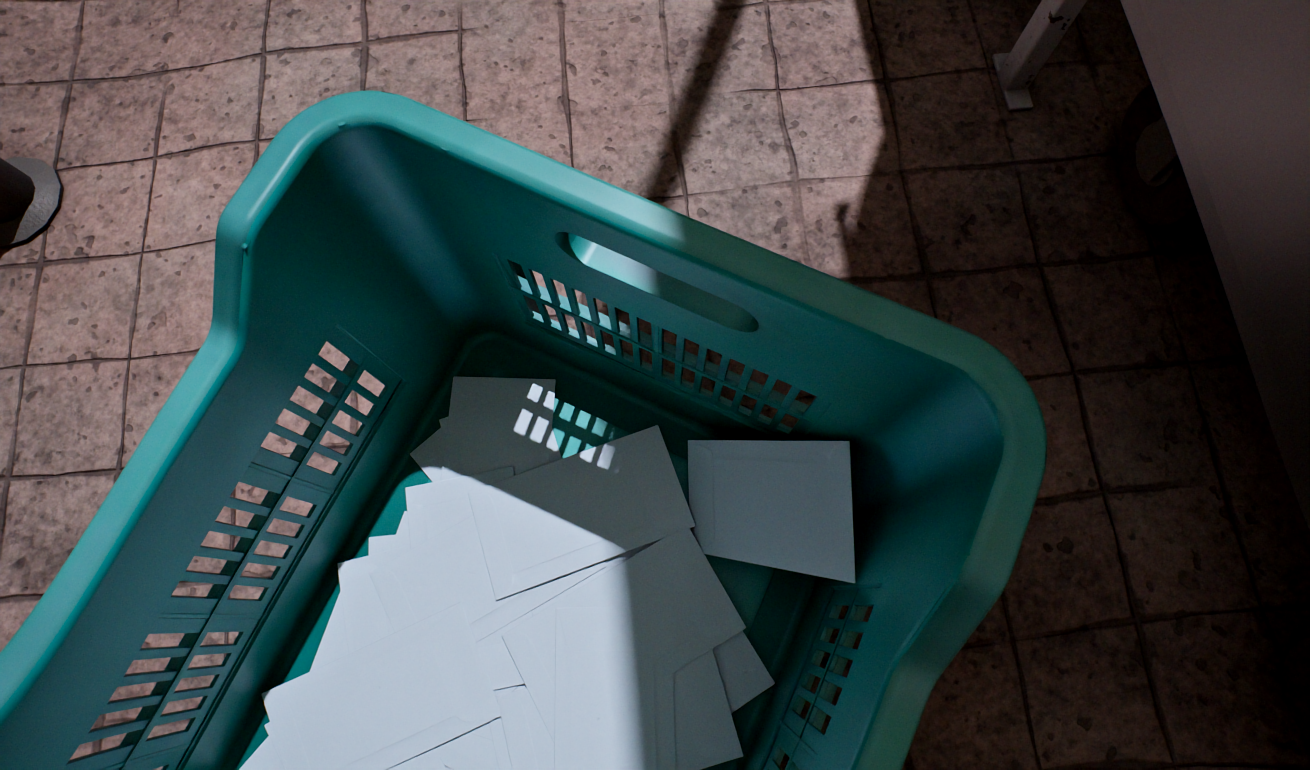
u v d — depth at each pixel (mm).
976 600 321
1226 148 490
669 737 562
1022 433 333
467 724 568
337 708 573
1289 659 575
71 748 402
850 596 488
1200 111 510
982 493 332
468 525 614
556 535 607
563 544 604
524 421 645
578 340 591
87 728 406
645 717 566
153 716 461
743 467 566
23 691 355
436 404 657
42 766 389
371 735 567
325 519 569
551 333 607
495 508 617
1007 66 736
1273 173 457
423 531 615
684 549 601
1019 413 336
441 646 584
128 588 392
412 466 642
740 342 433
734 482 574
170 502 398
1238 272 492
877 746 337
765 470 547
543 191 376
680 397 598
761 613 601
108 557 371
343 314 478
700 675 576
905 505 448
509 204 405
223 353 399
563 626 586
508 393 653
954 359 344
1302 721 575
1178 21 520
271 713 573
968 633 328
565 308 535
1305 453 454
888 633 374
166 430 387
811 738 429
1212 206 509
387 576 603
